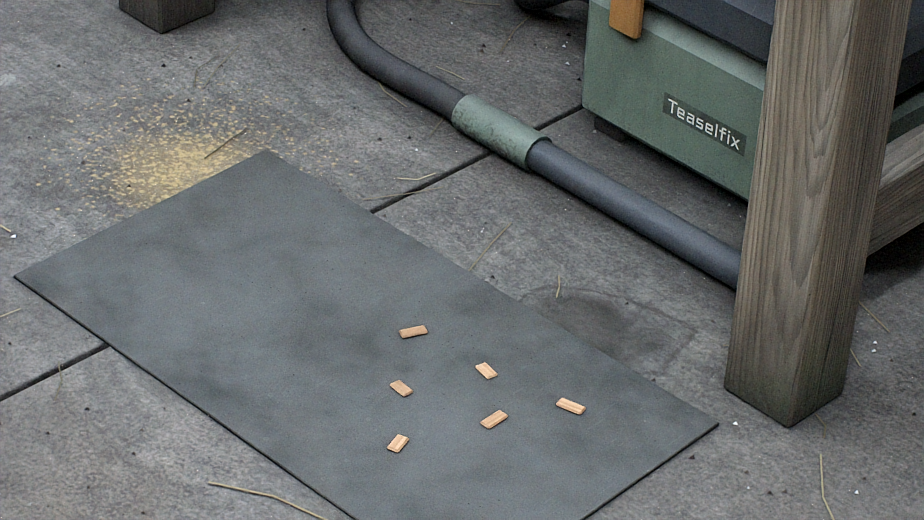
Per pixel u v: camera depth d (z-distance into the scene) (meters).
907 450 1.890
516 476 1.840
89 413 1.891
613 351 1.982
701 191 2.185
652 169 2.213
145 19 2.391
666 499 1.831
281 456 1.850
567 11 2.453
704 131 2.127
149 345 1.959
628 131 2.205
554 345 1.979
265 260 2.064
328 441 1.867
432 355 1.962
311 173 2.186
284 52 2.364
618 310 2.029
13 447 1.853
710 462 1.869
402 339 1.978
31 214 2.116
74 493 1.812
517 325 2.000
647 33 2.131
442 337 1.983
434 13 2.439
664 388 1.944
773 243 1.828
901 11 1.714
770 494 1.838
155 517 1.793
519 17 2.439
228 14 2.422
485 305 2.022
